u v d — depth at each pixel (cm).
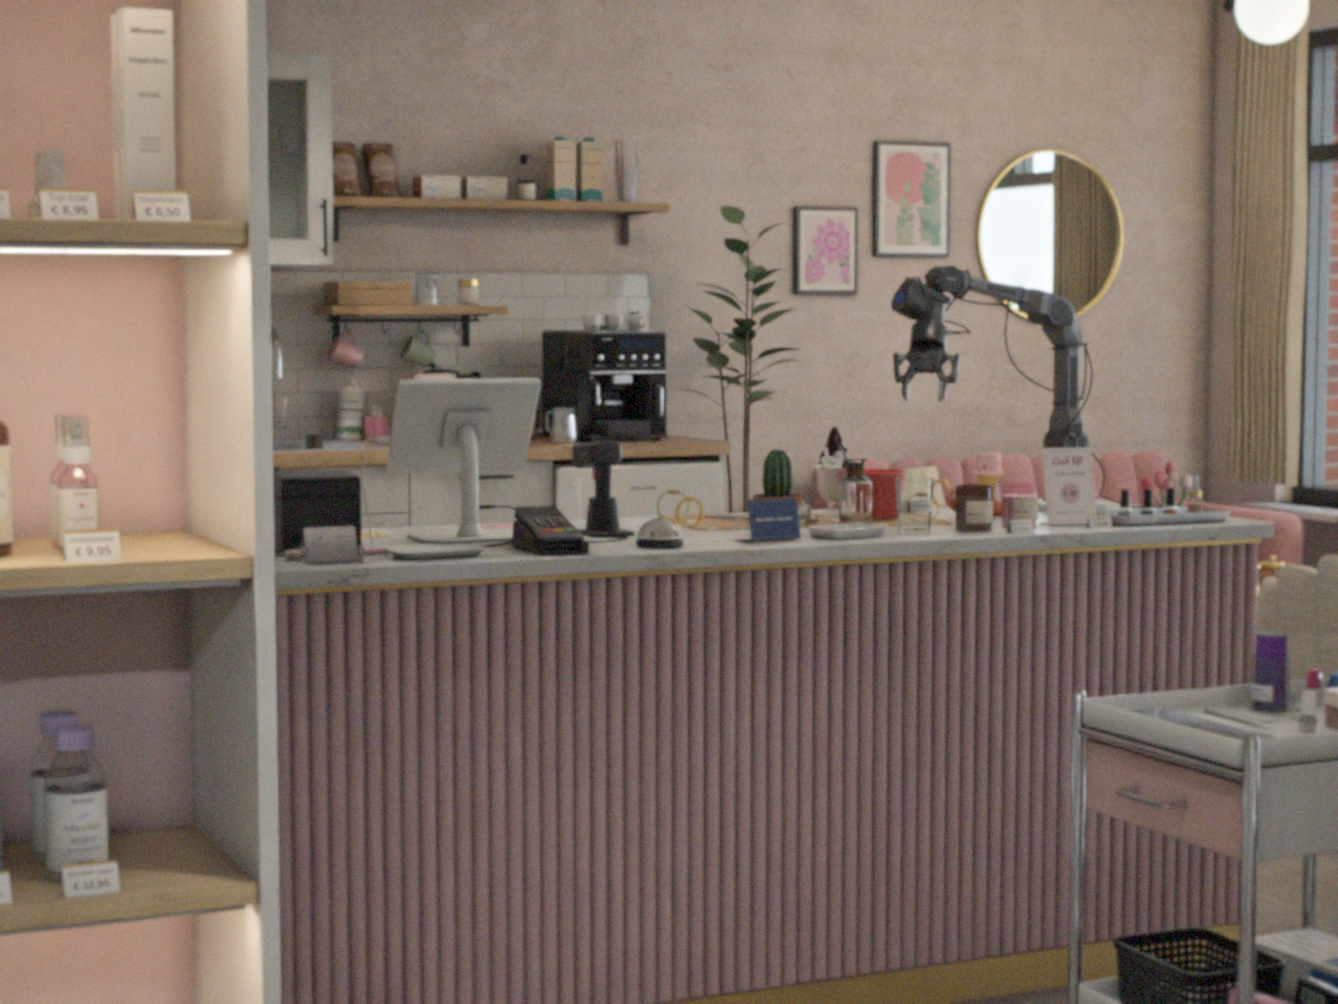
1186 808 274.4
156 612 230.7
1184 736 272.6
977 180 814.5
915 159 800.9
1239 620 455.3
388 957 386.2
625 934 404.8
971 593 428.4
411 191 727.5
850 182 793.2
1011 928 438.3
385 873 385.2
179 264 228.9
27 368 223.5
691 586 404.5
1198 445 864.3
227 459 214.9
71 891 204.9
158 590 230.6
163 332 228.7
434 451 422.6
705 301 773.7
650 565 397.8
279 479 402.0
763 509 414.3
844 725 420.2
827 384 795.8
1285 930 489.7
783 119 780.5
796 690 414.8
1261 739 264.6
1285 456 790.8
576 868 399.7
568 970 399.9
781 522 415.7
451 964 390.7
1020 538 429.4
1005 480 808.6
